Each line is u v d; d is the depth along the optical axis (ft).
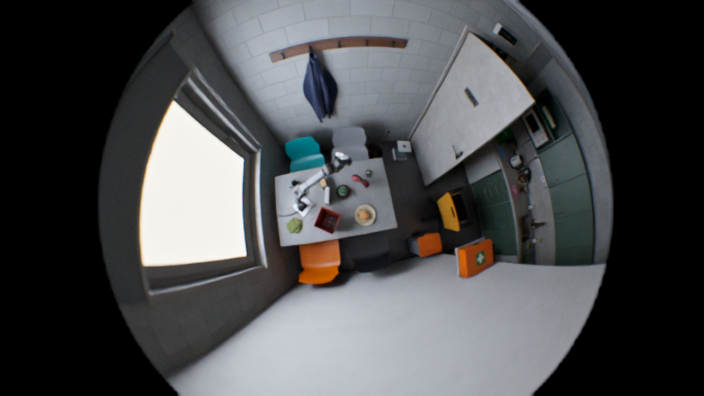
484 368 0.593
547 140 2.578
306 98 4.512
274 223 5.336
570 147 1.456
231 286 2.400
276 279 4.493
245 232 3.836
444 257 5.610
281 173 6.742
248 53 2.160
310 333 2.200
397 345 1.605
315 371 1.212
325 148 8.081
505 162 5.191
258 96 3.749
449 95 4.188
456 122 4.378
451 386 0.594
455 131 4.587
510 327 0.909
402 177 8.024
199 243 2.099
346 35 2.494
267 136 5.438
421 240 5.947
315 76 3.431
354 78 4.061
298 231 5.038
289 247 6.295
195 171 2.172
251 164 4.549
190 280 1.556
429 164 7.014
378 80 4.240
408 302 2.901
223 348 1.233
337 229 5.085
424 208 7.757
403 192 7.881
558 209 2.608
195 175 2.175
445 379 0.727
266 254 4.306
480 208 7.555
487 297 1.888
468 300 2.113
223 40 1.365
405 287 3.802
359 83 4.300
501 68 1.706
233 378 0.682
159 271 0.884
